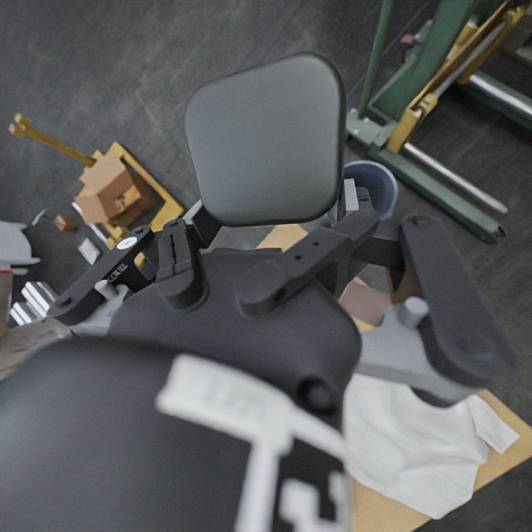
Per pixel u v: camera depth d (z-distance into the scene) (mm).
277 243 472
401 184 1095
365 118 1007
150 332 64
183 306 65
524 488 962
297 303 61
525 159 970
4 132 1934
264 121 92
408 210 1086
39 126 1817
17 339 491
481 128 1013
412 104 759
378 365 52
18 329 512
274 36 1283
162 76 1494
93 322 80
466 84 968
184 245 84
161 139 1493
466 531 1016
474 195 906
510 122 986
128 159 1518
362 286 418
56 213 1758
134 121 1556
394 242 79
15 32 1905
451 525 1031
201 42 1414
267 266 62
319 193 98
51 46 1784
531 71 969
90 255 1655
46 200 1790
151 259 118
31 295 626
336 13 1191
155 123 1507
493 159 1000
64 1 1749
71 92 1722
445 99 1052
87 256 1661
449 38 624
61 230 1644
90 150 1666
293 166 96
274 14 1284
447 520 1035
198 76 1418
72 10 1724
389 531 410
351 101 1164
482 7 713
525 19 877
